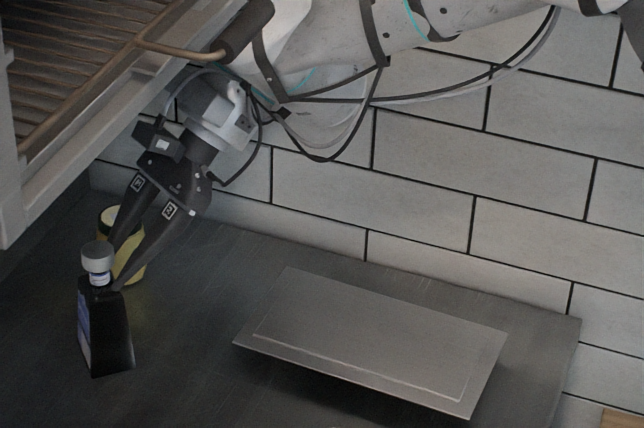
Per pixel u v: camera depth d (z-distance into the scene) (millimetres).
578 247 1738
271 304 1731
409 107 1713
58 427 1581
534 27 1583
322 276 1785
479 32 1615
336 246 1892
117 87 1087
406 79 1691
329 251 1902
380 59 1386
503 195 1736
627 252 1714
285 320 1699
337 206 1851
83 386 1640
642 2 1314
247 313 1768
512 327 1765
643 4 1314
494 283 1824
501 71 1633
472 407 1593
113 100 1085
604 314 1784
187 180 1560
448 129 1710
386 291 1818
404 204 1805
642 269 1720
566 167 1677
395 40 1358
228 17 1245
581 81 1603
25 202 962
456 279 1845
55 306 1765
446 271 1843
